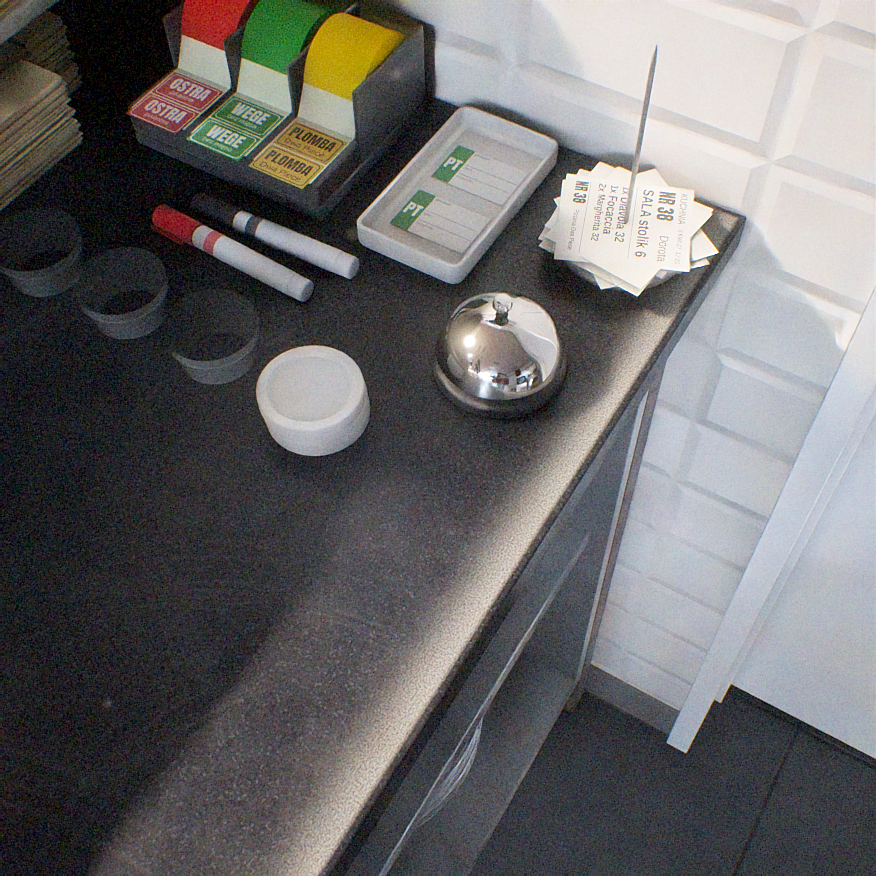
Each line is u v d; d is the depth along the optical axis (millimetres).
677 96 746
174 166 819
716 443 998
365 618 610
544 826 1451
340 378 670
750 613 1153
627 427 944
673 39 716
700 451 1019
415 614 611
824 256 780
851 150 707
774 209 773
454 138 829
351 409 654
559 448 674
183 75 824
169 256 767
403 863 1270
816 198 748
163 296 746
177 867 535
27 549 636
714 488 1050
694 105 744
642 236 743
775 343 868
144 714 579
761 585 1104
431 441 677
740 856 1428
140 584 622
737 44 694
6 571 628
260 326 730
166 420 687
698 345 916
